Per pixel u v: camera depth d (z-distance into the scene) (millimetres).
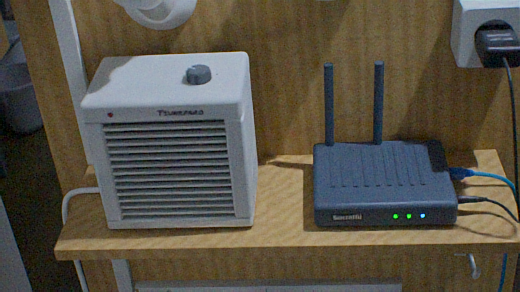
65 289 2775
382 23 818
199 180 853
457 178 834
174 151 755
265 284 1037
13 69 3714
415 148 853
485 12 758
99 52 856
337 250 784
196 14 823
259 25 827
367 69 851
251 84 870
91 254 805
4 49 3422
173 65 782
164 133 746
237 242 794
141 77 765
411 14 810
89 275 1060
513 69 841
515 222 790
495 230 781
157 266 1043
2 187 3347
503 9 755
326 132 861
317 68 853
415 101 871
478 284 1031
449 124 887
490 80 851
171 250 796
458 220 799
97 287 1073
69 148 935
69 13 817
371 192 794
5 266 924
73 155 941
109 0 819
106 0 819
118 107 727
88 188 879
